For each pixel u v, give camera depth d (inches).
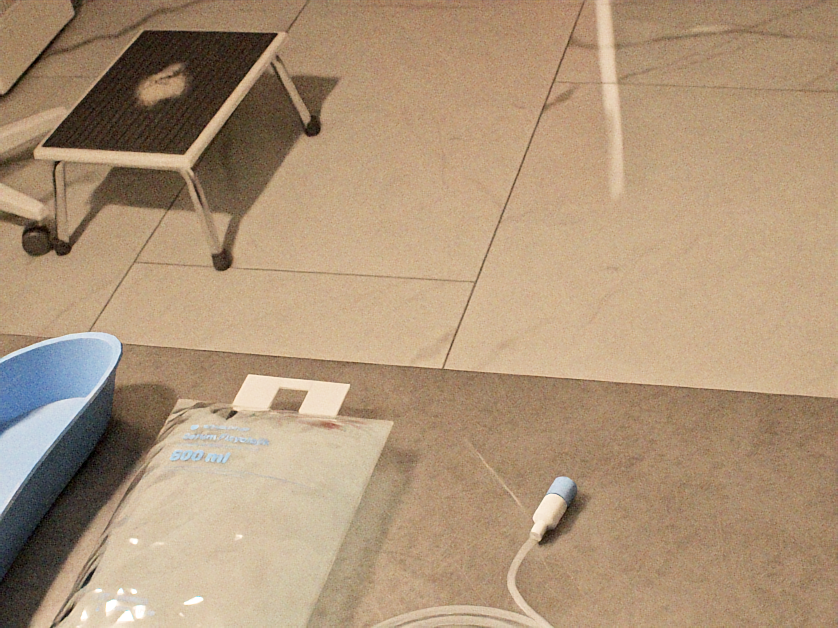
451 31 118.35
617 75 109.82
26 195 101.17
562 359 86.55
